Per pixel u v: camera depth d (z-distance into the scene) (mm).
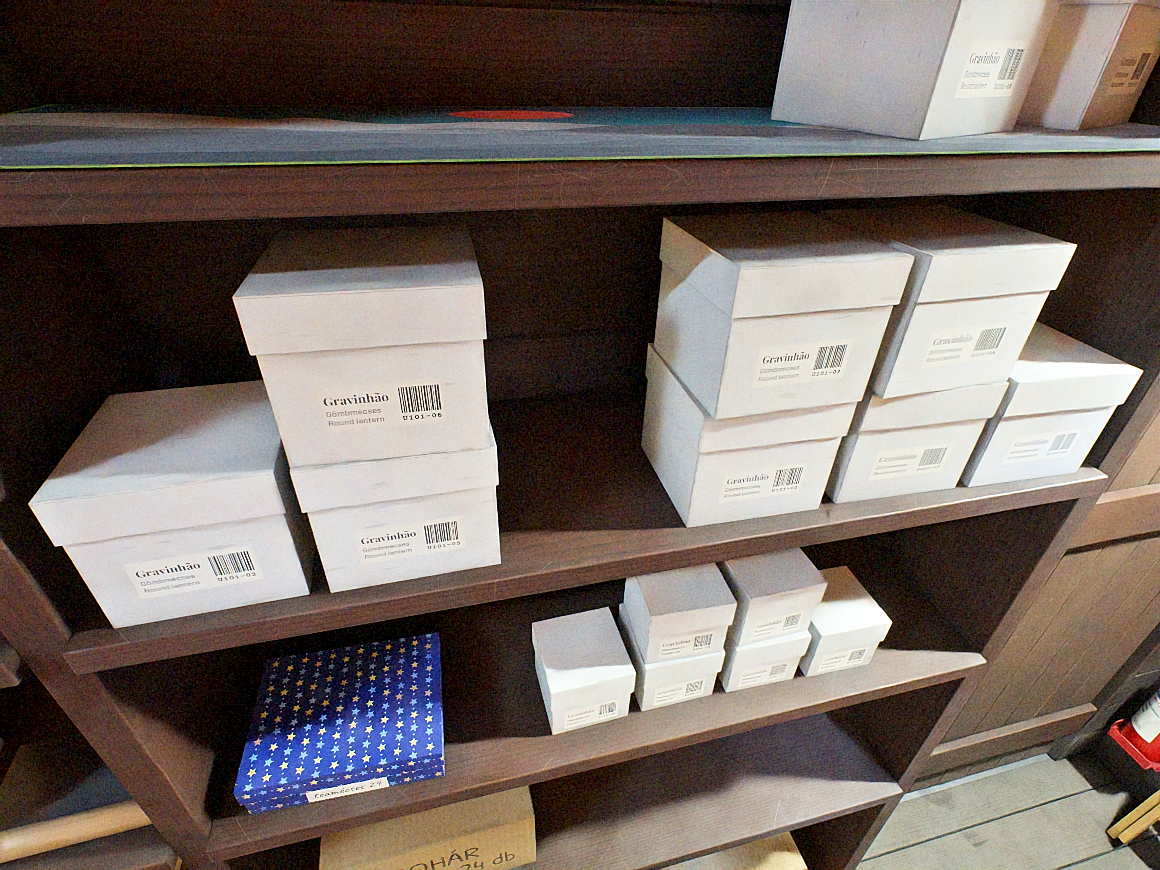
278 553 379
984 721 1513
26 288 371
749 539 463
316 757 536
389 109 433
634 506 489
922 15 339
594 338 616
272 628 392
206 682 554
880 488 499
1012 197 598
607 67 484
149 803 476
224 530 359
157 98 424
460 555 417
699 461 433
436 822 691
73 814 514
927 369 431
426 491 378
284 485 367
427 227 399
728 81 512
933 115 356
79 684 393
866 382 422
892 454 479
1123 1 387
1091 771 1740
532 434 573
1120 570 1243
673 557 452
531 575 425
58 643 371
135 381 491
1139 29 411
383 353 322
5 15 383
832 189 320
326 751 541
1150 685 1604
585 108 476
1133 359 511
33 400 365
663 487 510
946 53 336
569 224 545
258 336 300
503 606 740
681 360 445
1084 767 1749
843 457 481
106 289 463
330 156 265
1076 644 1393
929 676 673
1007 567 652
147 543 350
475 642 695
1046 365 488
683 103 513
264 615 389
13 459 342
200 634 379
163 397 411
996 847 1568
